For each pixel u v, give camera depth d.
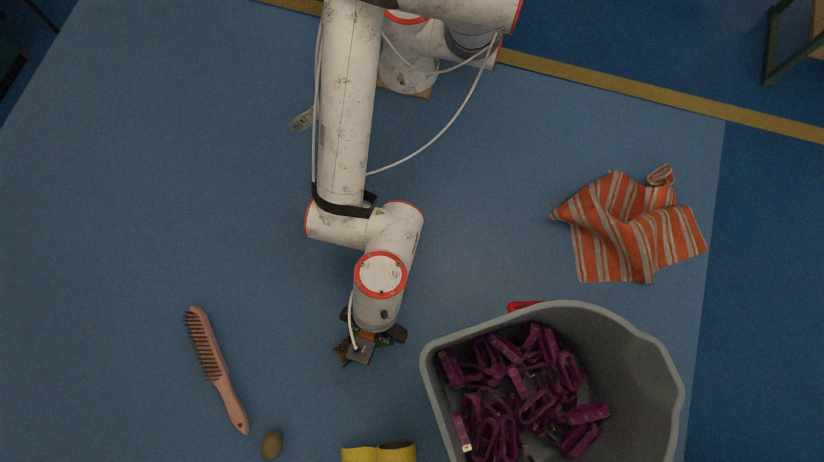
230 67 1.078
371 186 0.992
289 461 0.844
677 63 1.969
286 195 0.988
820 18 1.766
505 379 0.876
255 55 1.087
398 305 0.676
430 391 0.627
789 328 1.658
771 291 1.696
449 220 0.969
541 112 1.038
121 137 1.030
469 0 0.471
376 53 0.564
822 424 1.569
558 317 0.759
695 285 0.927
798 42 1.993
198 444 0.853
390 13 0.848
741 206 1.788
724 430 1.566
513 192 0.986
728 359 1.630
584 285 0.929
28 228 0.972
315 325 0.911
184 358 0.896
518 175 0.996
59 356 0.899
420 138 1.023
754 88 1.932
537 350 0.879
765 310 1.677
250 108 1.048
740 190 1.807
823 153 1.847
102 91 1.063
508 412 0.819
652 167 0.999
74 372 0.890
